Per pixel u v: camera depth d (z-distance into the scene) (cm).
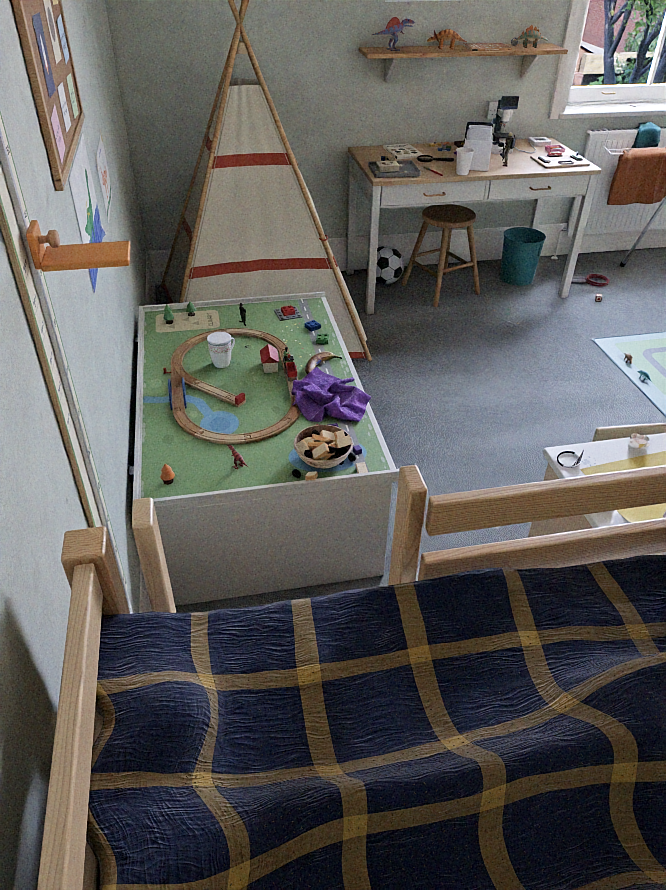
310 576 229.6
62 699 73.8
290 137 370.7
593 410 313.5
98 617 87.6
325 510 211.7
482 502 99.3
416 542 105.6
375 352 349.6
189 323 278.6
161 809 74.7
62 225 150.8
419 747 86.1
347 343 339.0
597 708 85.1
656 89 408.3
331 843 74.9
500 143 371.0
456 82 370.0
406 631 99.3
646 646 98.4
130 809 73.5
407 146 374.6
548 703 89.9
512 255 400.1
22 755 84.8
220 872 72.0
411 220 413.6
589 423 305.8
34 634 95.5
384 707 90.9
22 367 105.3
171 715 80.9
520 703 91.3
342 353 262.5
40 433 111.4
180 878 70.0
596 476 103.0
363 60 354.4
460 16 350.7
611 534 110.5
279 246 319.4
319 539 219.3
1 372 94.5
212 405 235.2
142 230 382.8
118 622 91.7
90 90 226.4
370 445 219.7
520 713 89.8
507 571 105.2
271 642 97.5
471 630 99.7
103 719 80.4
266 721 89.3
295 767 84.5
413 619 100.5
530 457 287.0
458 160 339.2
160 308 287.1
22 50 131.2
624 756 80.6
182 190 376.7
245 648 96.7
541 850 77.5
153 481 205.0
